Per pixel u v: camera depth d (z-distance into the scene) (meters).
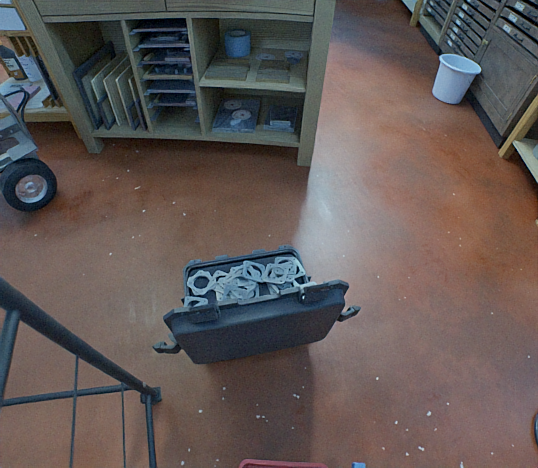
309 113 1.342
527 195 1.543
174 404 0.920
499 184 1.583
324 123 1.830
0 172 1.469
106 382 0.944
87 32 1.381
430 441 0.861
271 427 0.891
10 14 1.155
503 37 1.681
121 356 1.000
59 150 1.653
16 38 1.269
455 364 1.007
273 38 1.482
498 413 0.903
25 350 0.983
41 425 0.847
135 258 1.236
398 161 1.646
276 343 0.819
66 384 0.928
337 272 1.225
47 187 1.348
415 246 1.310
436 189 1.529
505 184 1.586
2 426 0.836
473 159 1.703
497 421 0.889
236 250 1.274
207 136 1.501
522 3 1.541
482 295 1.171
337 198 1.461
